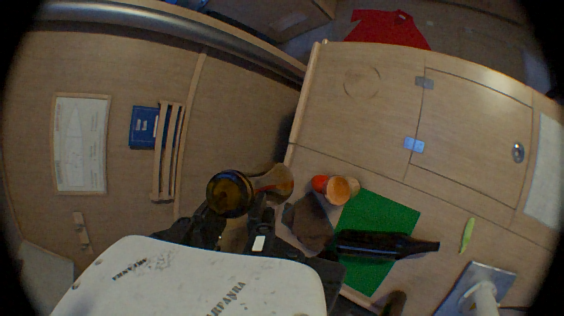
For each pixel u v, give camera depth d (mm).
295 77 1052
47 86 221
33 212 219
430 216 338
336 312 611
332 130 534
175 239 82
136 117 582
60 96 289
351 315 592
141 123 607
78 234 445
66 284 257
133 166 656
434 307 267
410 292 334
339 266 77
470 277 210
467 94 263
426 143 354
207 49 725
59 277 243
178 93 720
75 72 317
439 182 329
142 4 400
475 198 254
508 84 159
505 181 190
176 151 749
